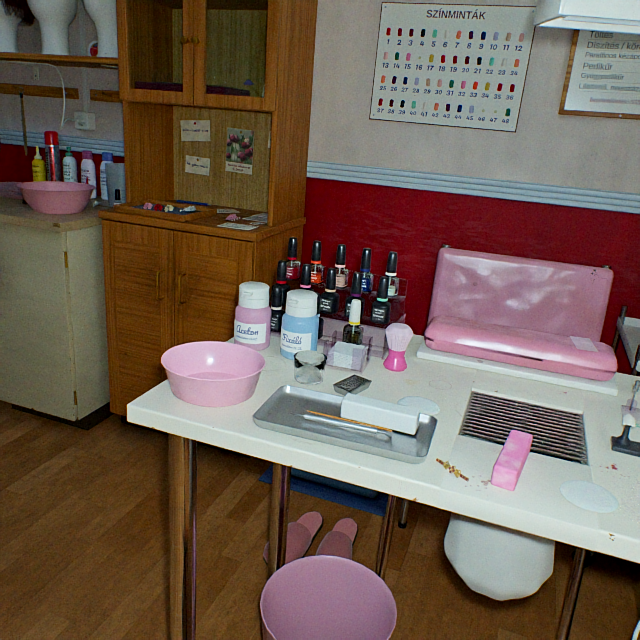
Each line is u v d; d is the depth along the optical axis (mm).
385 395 814
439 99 1819
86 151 2209
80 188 2044
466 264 1422
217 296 1817
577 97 1689
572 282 1360
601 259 1792
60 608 1365
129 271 1908
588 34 1637
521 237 1855
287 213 1924
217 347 830
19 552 1523
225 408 744
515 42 1705
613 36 1618
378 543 1656
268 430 700
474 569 781
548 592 1526
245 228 1769
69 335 1922
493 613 1446
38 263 1877
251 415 732
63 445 2007
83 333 1980
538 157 1774
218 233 1754
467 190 1862
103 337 2081
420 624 1398
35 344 1983
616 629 1427
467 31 1740
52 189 2034
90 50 2128
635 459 699
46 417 2165
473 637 1373
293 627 1181
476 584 787
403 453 647
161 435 2114
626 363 1851
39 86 2286
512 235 1863
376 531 1704
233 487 1853
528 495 613
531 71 1717
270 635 991
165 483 1847
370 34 1842
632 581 1587
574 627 1423
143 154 2008
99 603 1387
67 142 2341
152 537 1612
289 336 894
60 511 1685
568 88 1691
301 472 1887
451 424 748
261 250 1787
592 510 592
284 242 1944
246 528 1675
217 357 831
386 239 2009
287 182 1879
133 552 1553
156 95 1822
